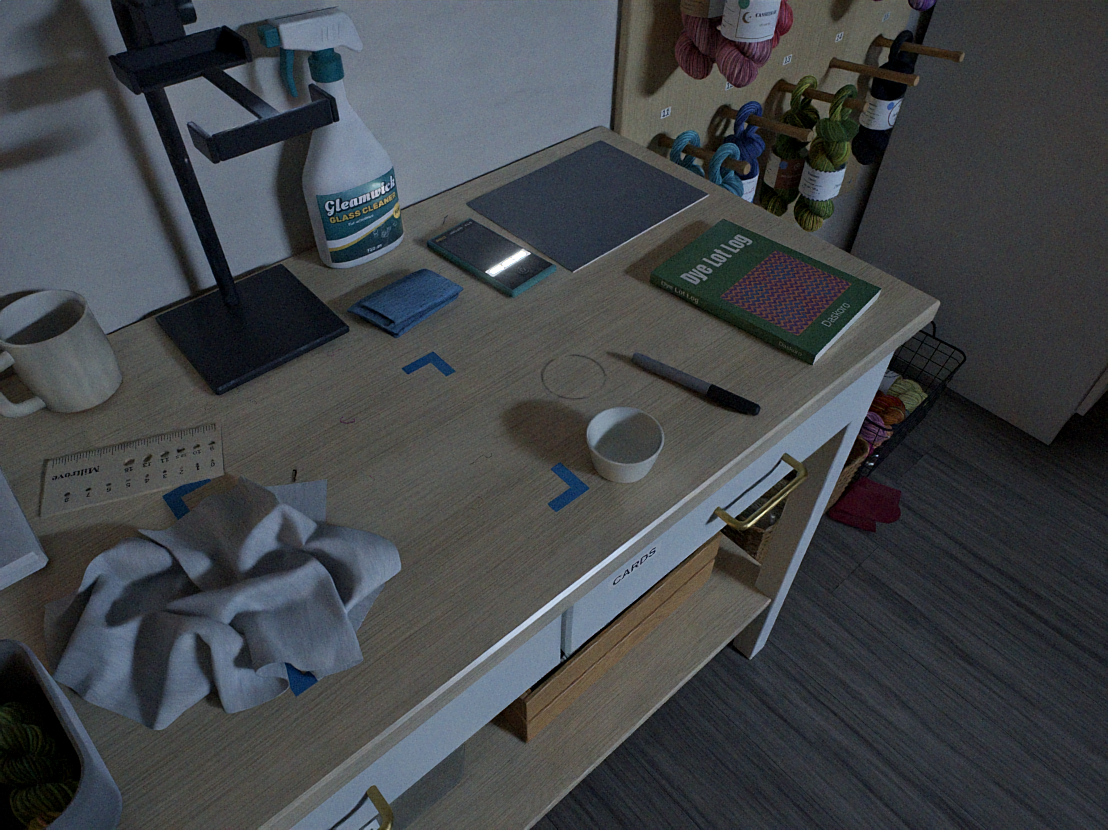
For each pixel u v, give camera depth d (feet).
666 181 3.419
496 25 3.085
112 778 1.688
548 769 3.744
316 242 2.927
